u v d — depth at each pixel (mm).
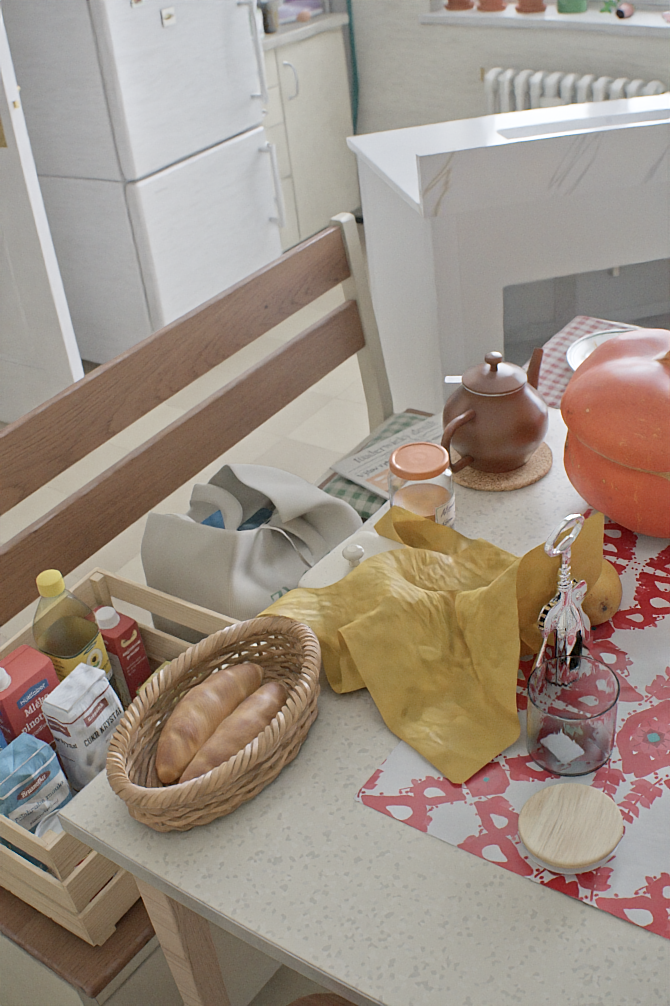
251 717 1012
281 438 3024
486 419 1322
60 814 1000
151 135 2927
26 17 2829
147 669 1500
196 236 3196
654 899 837
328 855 926
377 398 2151
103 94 2822
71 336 2900
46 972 1215
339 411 3110
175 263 3154
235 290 1776
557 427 1465
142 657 1484
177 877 924
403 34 3880
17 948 1239
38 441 1505
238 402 1826
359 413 3087
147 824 972
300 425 3071
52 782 1253
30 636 1409
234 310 1782
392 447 1944
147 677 1504
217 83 3079
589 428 1156
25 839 1111
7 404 3219
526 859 893
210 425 1781
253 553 1517
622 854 881
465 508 1334
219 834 960
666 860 867
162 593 1430
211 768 977
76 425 1556
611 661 1076
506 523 1298
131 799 928
